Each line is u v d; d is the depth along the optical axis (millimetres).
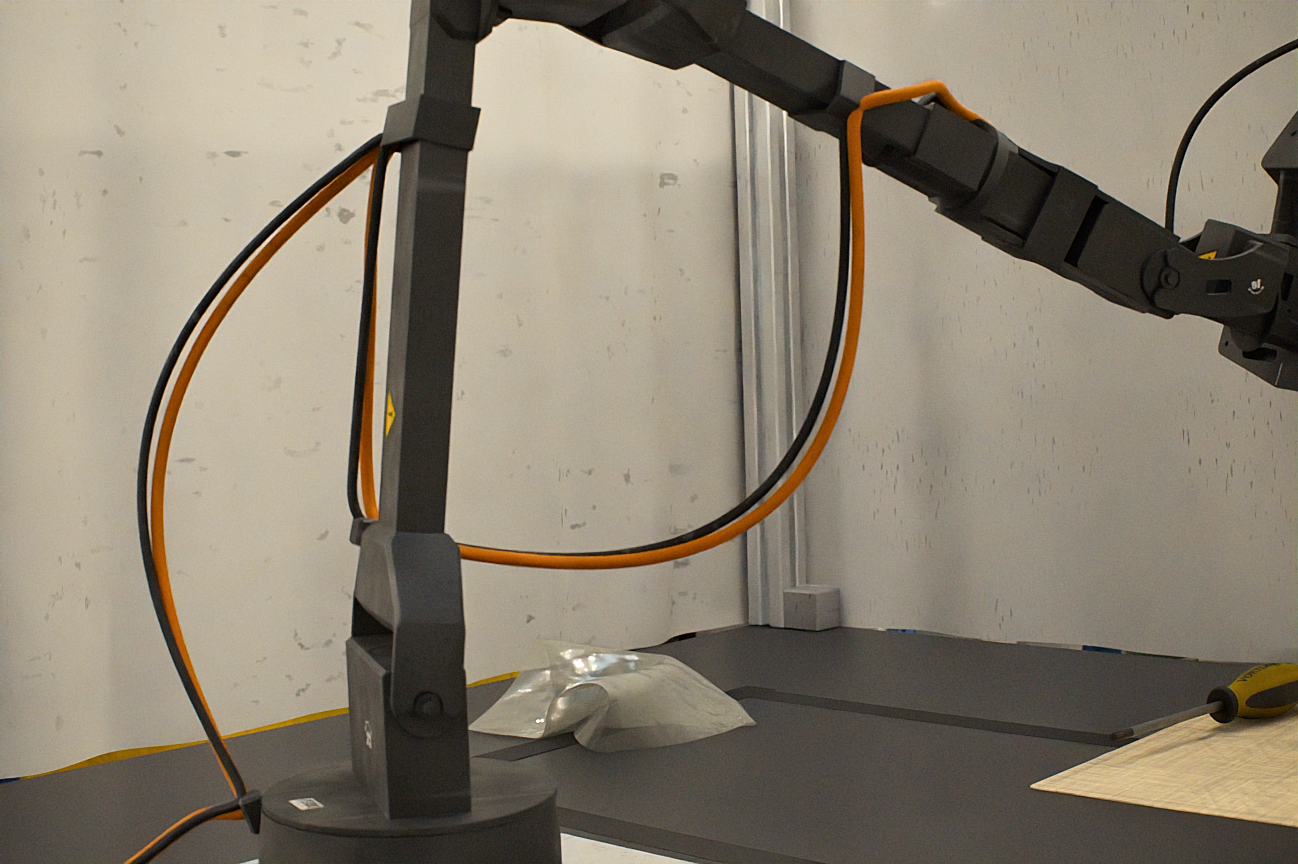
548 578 1536
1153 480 1479
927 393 1631
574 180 1565
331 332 1372
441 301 731
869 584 1678
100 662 1239
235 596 1307
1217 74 1415
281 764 1206
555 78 1542
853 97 767
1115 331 1496
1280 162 870
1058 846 957
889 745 1212
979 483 1592
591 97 1571
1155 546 1482
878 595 1676
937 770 1138
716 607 1709
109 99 1223
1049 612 1565
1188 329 1449
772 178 1667
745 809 1064
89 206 1219
